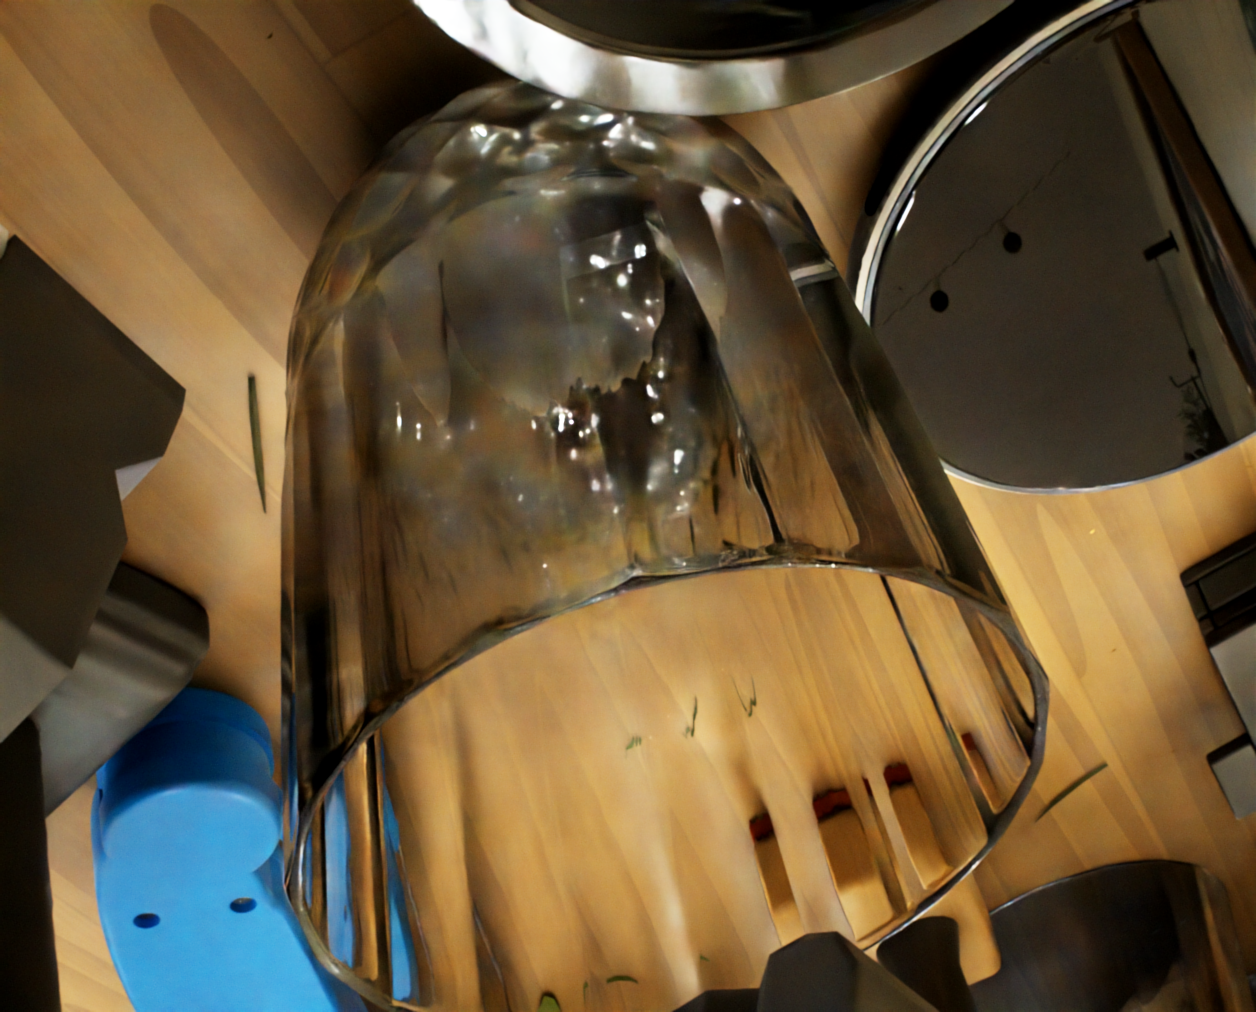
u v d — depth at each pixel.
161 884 0.357
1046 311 0.318
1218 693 0.428
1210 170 0.303
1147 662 0.413
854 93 0.291
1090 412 0.338
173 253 0.285
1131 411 0.340
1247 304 0.327
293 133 0.275
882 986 0.100
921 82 0.292
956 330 0.317
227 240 0.286
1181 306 0.324
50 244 0.279
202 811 0.344
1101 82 0.286
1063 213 0.304
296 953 0.381
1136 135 0.295
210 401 0.307
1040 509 0.369
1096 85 0.287
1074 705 0.418
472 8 0.207
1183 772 0.448
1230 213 0.311
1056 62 0.282
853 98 0.292
